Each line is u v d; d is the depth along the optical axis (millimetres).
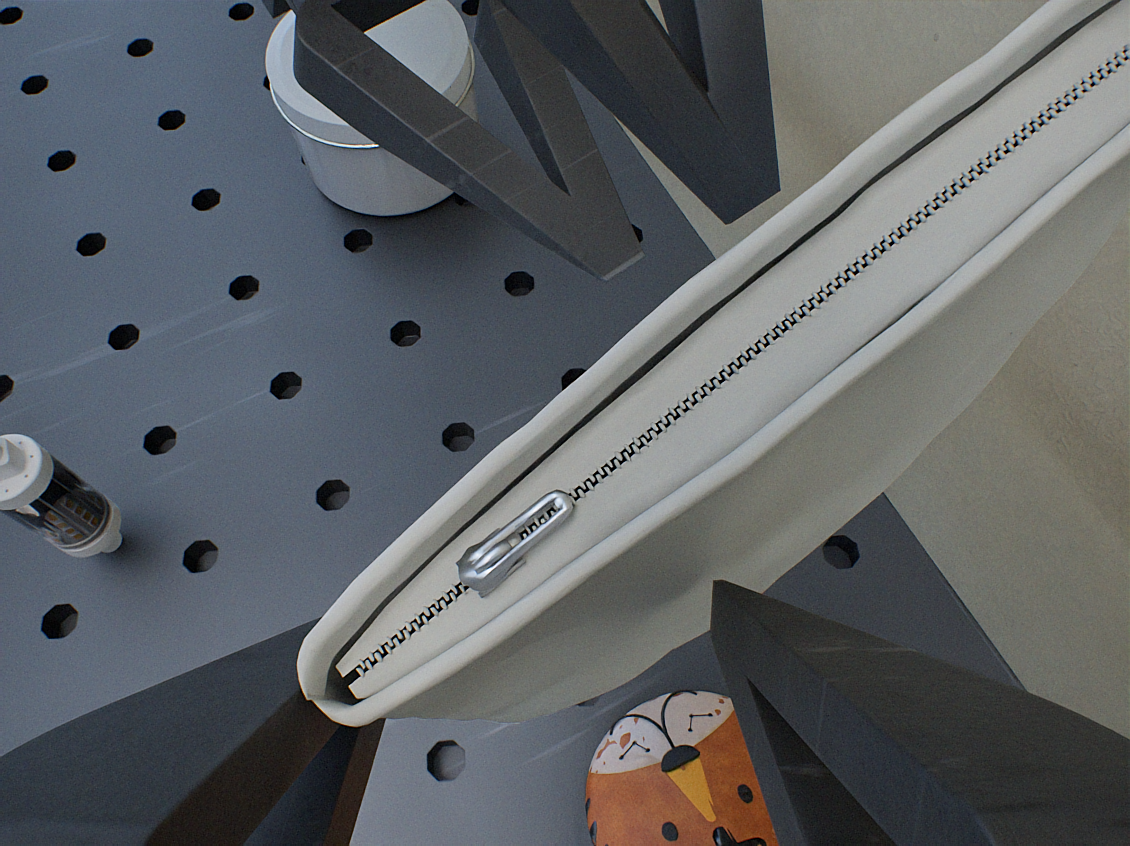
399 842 290
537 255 386
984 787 73
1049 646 482
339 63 177
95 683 315
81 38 450
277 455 350
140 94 433
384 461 347
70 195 408
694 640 314
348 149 358
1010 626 509
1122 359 352
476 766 299
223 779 81
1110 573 413
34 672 317
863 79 421
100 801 74
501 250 388
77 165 415
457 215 396
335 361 367
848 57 424
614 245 187
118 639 321
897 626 314
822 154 477
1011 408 426
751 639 123
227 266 389
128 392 364
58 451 353
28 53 447
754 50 130
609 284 378
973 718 86
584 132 188
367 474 345
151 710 92
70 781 77
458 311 375
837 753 96
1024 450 430
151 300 382
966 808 71
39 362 371
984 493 476
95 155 418
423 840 290
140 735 86
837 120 453
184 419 358
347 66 178
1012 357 410
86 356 371
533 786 296
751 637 123
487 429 352
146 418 358
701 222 653
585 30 118
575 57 125
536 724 304
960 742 81
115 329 377
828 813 111
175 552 334
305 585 327
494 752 301
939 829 75
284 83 355
